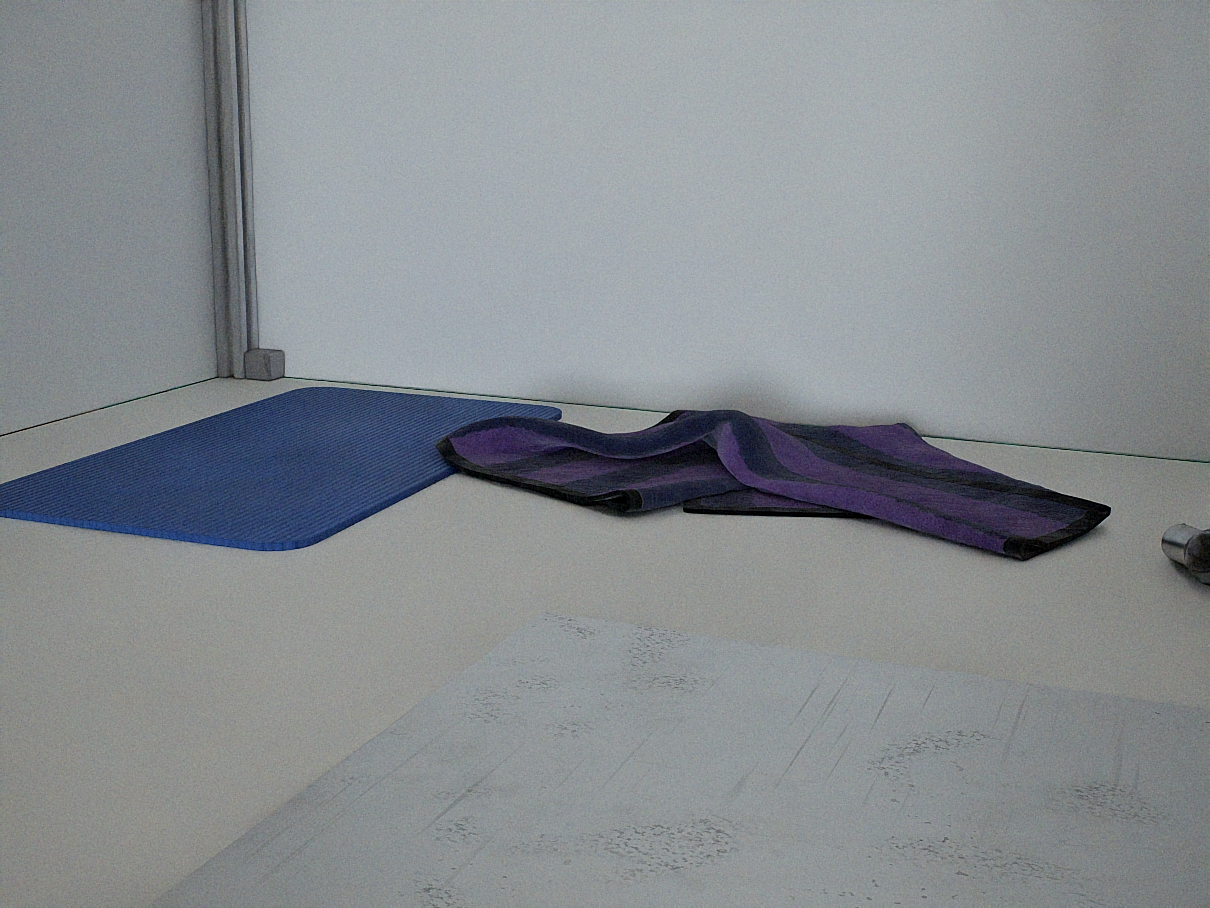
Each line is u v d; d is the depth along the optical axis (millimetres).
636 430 844
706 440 763
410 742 409
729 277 862
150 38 892
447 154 912
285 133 951
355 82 925
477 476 737
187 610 541
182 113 926
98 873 359
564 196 890
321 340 972
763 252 852
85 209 854
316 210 954
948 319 821
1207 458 787
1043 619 544
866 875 342
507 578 582
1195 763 403
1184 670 497
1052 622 541
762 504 685
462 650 506
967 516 657
